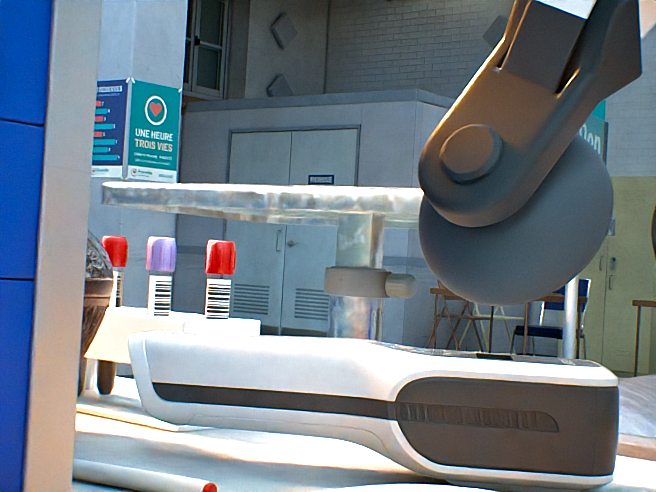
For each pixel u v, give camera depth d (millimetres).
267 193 1657
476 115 215
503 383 492
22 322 298
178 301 11384
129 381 855
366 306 1822
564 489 501
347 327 1820
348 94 10195
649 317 10203
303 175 10475
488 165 207
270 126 10755
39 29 299
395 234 9810
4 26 291
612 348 10402
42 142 301
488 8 11926
